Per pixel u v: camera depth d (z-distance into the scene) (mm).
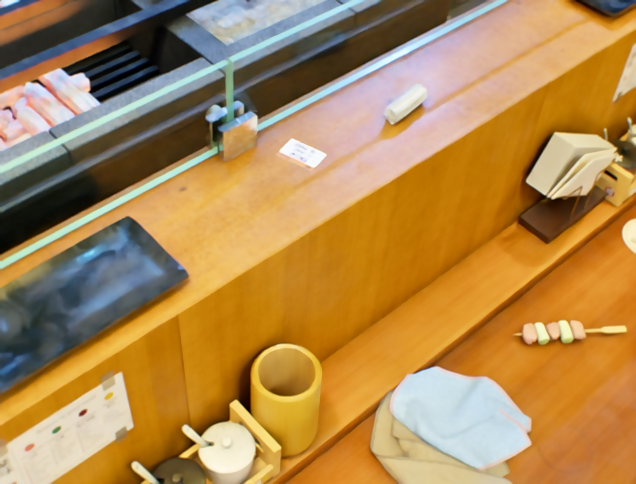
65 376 813
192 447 1068
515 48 1202
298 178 1006
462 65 1169
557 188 1258
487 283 1304
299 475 1111
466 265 1326
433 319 1254
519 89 1140
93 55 1246
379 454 1114
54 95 1144
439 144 1058
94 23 1212
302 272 998
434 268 1273
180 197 977
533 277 1317
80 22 1195
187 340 914
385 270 1156
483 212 1273
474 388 1195
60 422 840
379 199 1021
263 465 1072
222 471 1011
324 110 1091
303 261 984
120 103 1028
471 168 1149
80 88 1100
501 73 1162
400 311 1261
